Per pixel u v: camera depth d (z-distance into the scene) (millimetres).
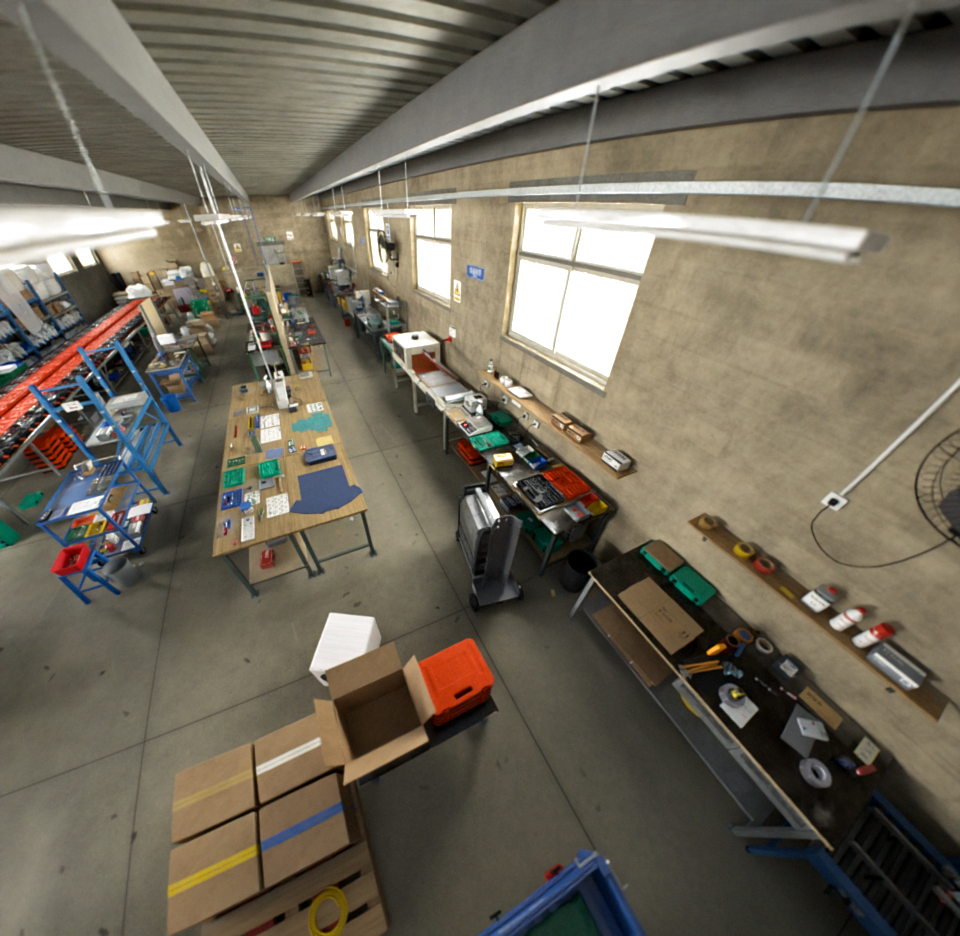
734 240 857
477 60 1487
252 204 11789
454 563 3594
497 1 1067
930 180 1066
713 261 1854
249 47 1355
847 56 1084
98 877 1697
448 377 5466
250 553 3375
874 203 1220
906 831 1483
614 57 957
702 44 757
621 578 2566
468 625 3061
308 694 2577
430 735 2040
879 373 1370
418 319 6599
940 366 1194
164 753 2213
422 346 5538
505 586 3246
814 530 1770
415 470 4816
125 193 4744
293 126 2786
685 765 2227
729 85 1441
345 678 1944
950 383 1181
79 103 1781
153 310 6612
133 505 3932
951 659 1350
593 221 1206
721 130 1601
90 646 2761
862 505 1548
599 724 2444
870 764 1569
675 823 1985
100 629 2887
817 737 1700
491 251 3796
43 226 404
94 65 821
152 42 1259
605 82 1052
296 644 2883
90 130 2359
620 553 3306
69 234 462
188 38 1231
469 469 4853
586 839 1941
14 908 1543
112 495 3561
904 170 1115
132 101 1130
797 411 1703
